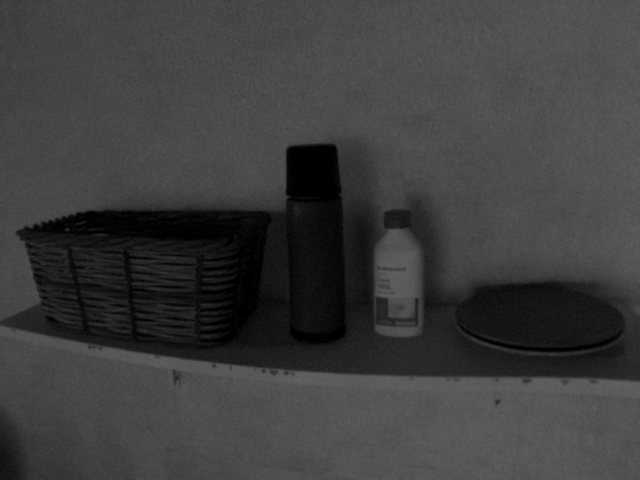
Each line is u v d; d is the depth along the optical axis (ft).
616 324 1.691
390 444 2.464
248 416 2.764
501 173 2.379
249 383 2.776
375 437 2.497
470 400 2.338
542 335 1.759
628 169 2.149
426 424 2.407
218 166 2.917
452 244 2.443
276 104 2.817
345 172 2.664
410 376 1.725
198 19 3.008
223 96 2.929
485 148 2.415
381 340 2.084
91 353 2.217
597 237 2.182
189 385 2.908
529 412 2.226
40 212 3.353
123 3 3.197
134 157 3.112
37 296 3.340
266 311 2.588
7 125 3.491
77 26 3.314
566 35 2.294
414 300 2.072
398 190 2.560
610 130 2.192
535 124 2.331
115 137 3.167
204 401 2.867
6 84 3.512
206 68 2.974
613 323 1.710
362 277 2.596
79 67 3.290
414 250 2.094
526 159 2.338
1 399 3.444
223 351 2.114
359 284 2.599
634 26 2.170
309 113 2.750
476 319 2.010
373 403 2.518
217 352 2.107
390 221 2.147
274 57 2.835
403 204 2.546
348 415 2.561
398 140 2.575
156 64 3.091
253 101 2.864
